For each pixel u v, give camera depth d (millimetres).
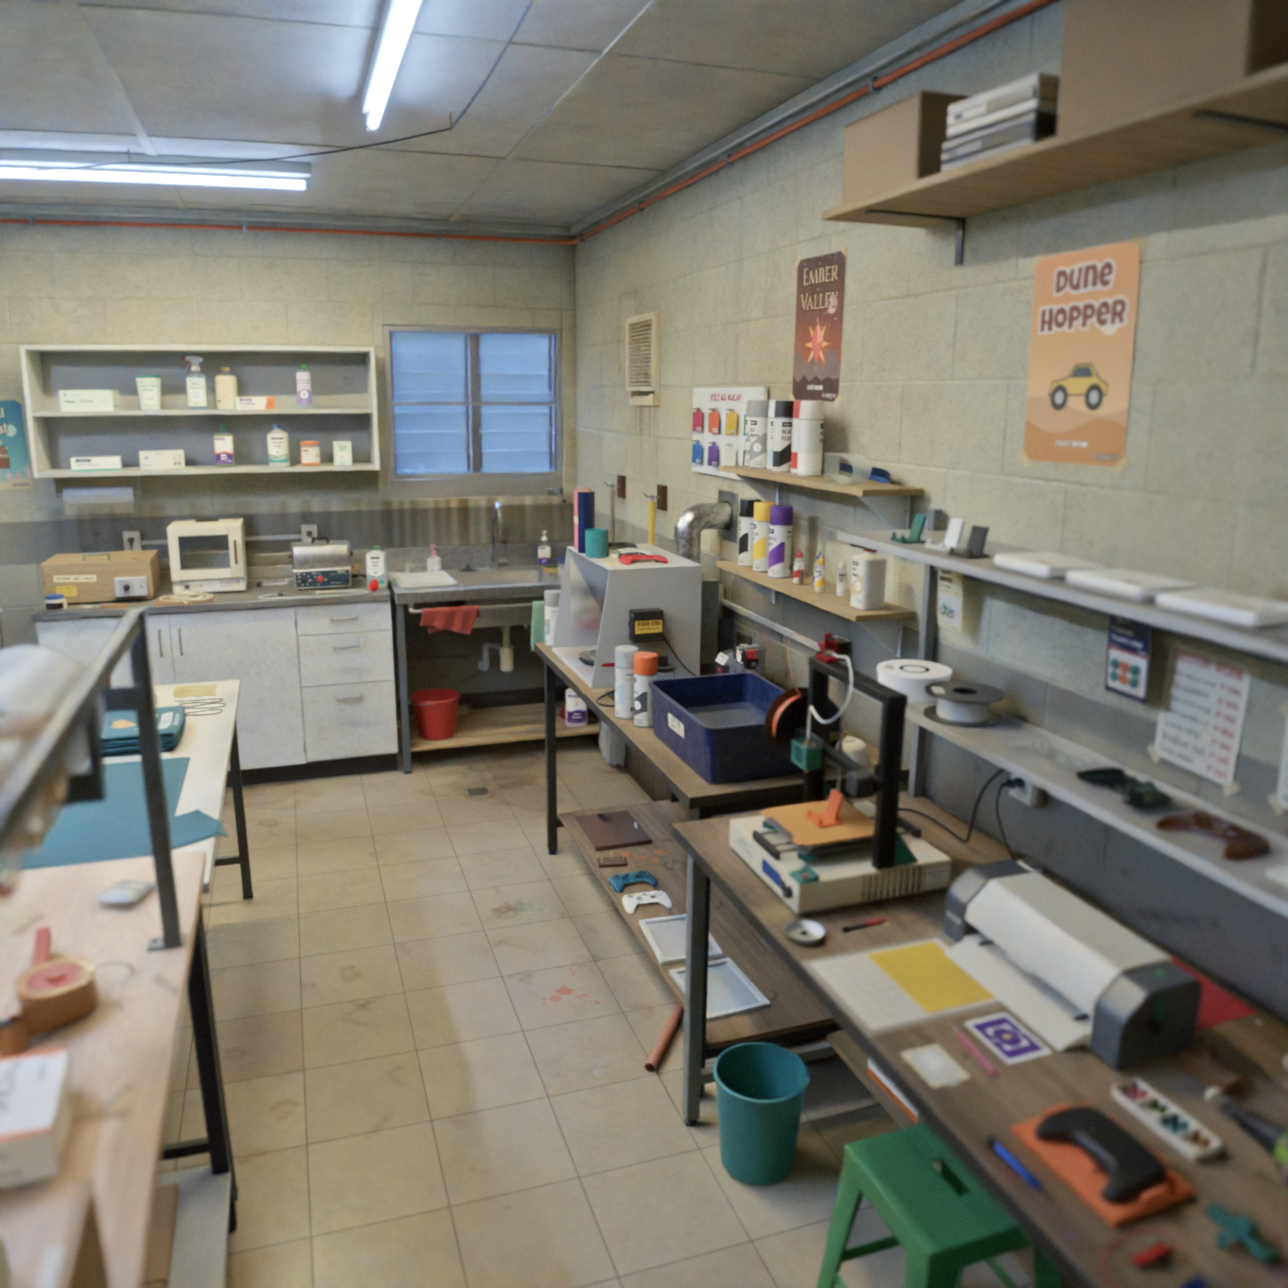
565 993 3065
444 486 5196
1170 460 1731
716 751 2417
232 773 3506
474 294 5033
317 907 3564
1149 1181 1210
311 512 5010
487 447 5323
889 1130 2479
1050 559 1794
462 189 4163
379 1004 2993
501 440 5330
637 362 4396
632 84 2741
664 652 3299
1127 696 1801
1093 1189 1221
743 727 2420
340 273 4812
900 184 2003
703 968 2399
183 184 3998
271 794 4577
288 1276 2029
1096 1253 1138
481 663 5448
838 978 1712
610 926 3462
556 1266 2072
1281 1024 1568
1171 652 1756
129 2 2111
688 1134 2467
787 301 3023
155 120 3051
